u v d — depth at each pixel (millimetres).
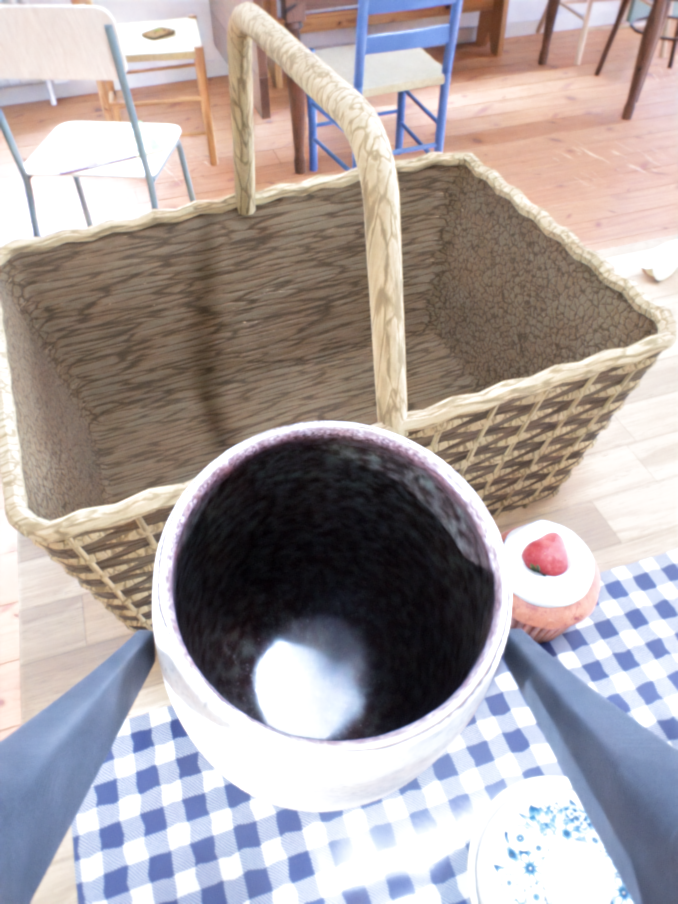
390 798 400
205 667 184
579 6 3987
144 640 140
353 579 204
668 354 665
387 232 308
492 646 128
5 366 412
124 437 592
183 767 414
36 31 1616
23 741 95
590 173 2818
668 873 75
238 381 635
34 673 457
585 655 457
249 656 202
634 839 83
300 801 138
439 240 629
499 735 422
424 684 185
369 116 296
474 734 423
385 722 191
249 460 152
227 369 627
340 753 116
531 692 126
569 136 3059
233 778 144
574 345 506
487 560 141
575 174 2814
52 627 480
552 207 2636
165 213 527
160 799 402
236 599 196
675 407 616
